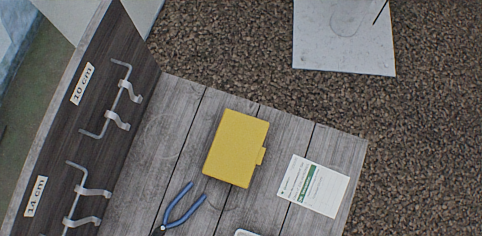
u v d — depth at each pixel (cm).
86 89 58.7
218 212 82.1
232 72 179.3
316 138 85.9
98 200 76.9
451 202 157.5
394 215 157.5
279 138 86.2
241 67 179.8
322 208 81.3
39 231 55.4
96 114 64.9
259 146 80.5
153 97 90.1
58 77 182.7
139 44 73.3
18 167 170.1
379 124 169.5
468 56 177.6
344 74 177.0
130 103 78.7
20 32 163.7
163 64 181.9
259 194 82.9
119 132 77.7
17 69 184.6
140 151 86.5
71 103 55.4
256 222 81.1
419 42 180.6
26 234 51.6
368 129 169.1
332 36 181.5
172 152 86.2
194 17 188.5
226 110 83.0
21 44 174.0
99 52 58.9
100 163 72.8
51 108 52.1
